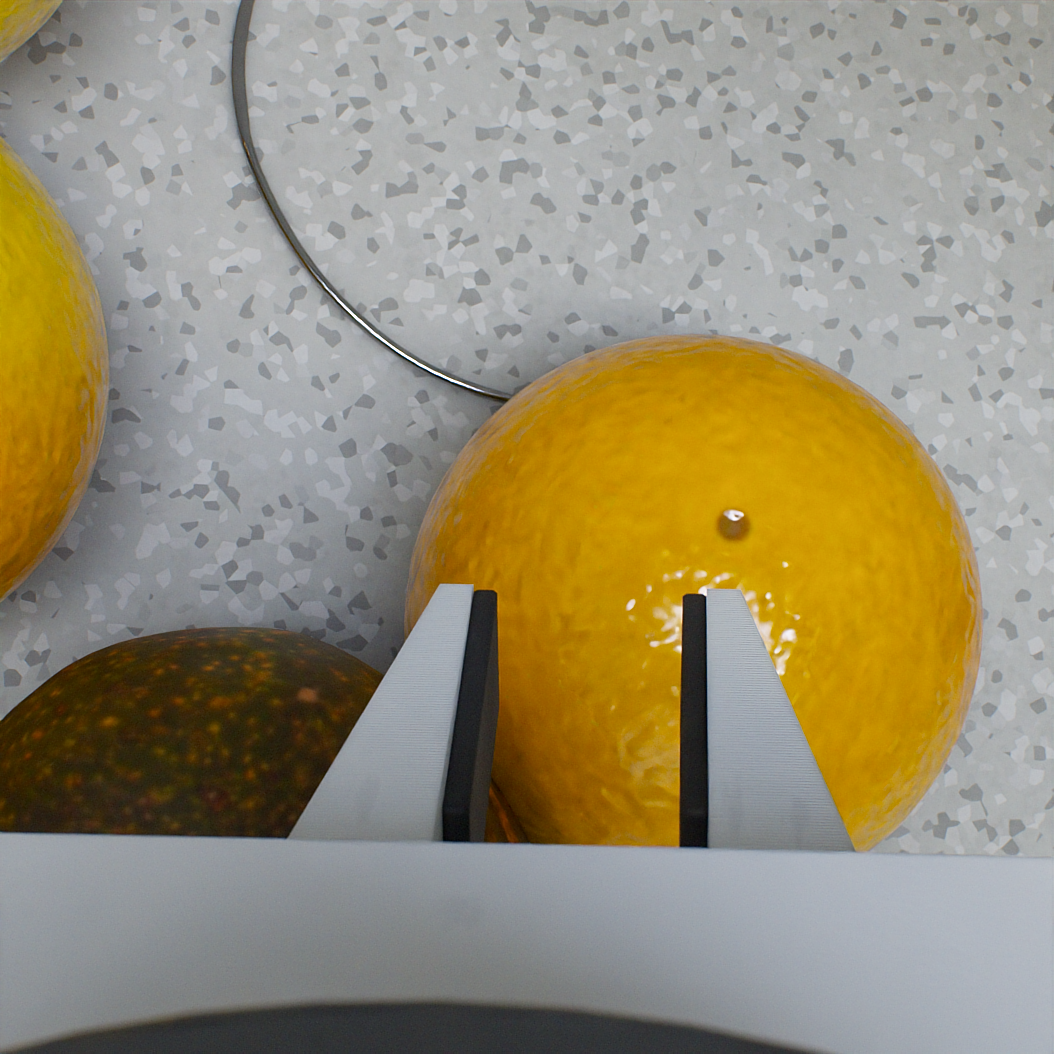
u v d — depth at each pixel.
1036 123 0.426
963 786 0.401
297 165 0.397
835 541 0.325
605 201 0.407
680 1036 0.079
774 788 0.191
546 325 0.401
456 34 0.407
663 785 0.325
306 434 0.389
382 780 0.192
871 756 0.330
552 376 0.349
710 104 0.414
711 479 0.325
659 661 0.320
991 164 0.423
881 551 0.328
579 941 0.146
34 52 0.391
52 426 0.321
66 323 0.323
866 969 0.143
